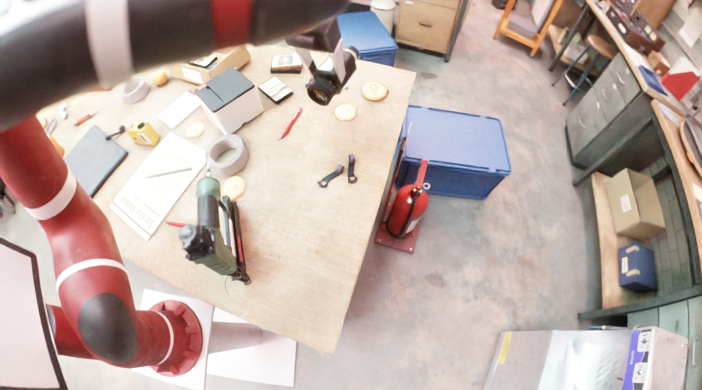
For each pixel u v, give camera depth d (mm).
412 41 2160
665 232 1160
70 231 319
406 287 1321
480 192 1521
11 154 193
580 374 755
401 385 1094
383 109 814
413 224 1244
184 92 844
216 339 732
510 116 1935
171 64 160
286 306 538
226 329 828
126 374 996
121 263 381
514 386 869
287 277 568
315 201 658
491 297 1297
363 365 1137
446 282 1336
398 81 881
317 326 521
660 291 1071
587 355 778
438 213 1524
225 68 818
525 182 1647
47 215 278
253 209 642
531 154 1763
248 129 763
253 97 723
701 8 768
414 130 1402
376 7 2057
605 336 672
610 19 1340
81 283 288
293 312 533
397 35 2137
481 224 1497
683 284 909
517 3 3103
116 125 772
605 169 1610
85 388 897
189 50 154
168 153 709
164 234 598
